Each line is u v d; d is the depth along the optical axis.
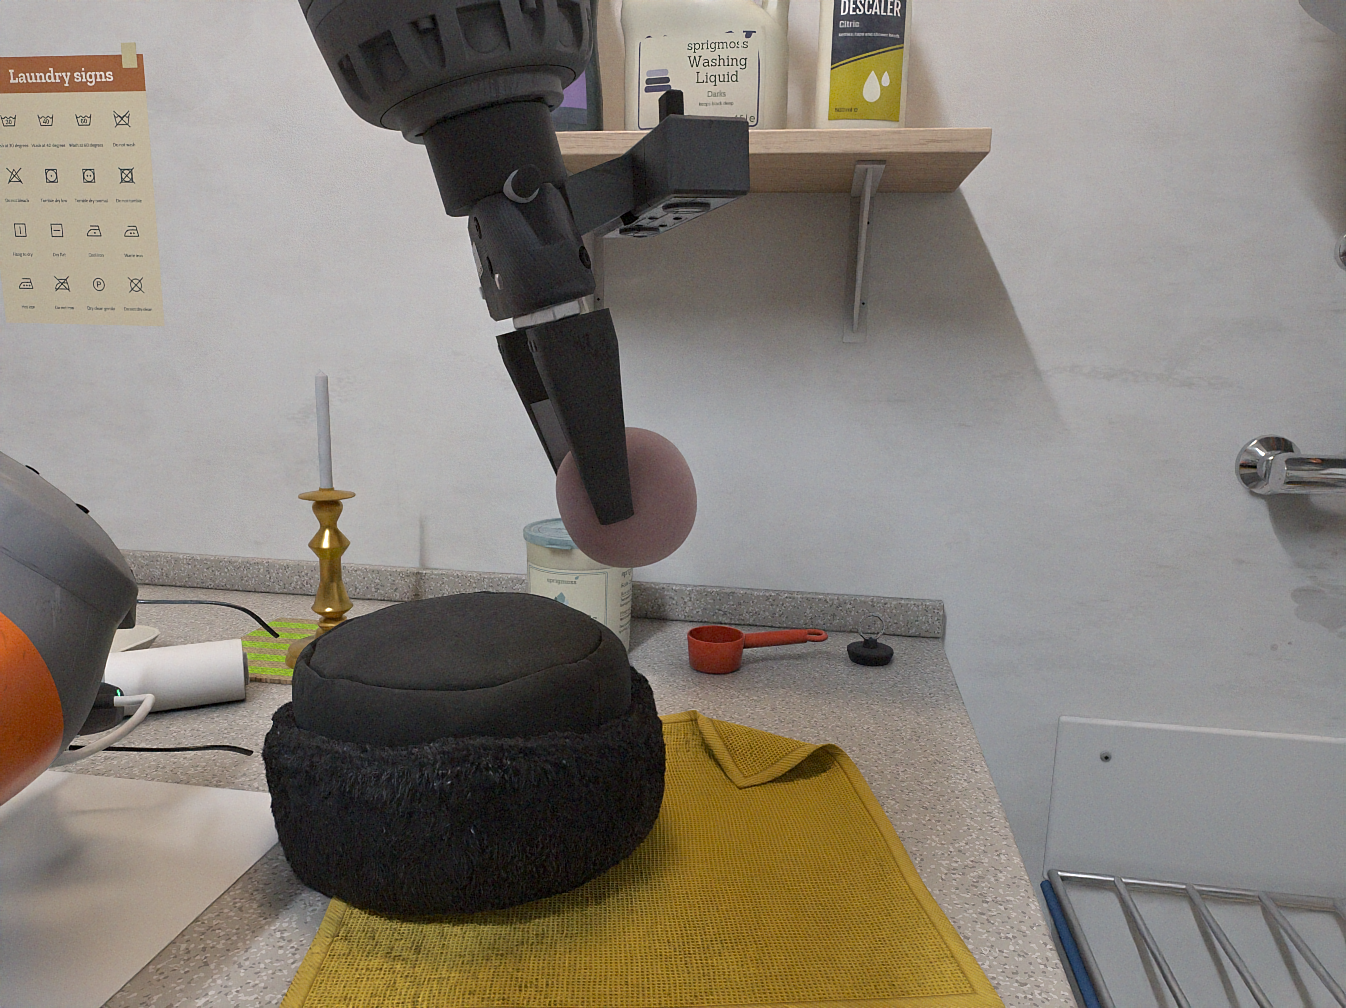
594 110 0.870
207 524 1.149
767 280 0.993
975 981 0.477
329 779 0.507
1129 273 0.938
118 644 0.925
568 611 0.610
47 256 1.115
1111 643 1.007
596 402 0.337
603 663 0.550
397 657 0.540
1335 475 0.867
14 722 0.361
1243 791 1.001
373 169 1.037
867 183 0.804
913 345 0.982
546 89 0.343
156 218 1.086
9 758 0.364
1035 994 0.471
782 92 0.842
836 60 0.800
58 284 1.119
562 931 0.510
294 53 1.027
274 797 0.534
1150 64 0.902
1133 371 0.954
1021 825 1.059
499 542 1.094
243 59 1.037
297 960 0.484
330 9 0.317
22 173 1.101
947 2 0.919
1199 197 0.916
